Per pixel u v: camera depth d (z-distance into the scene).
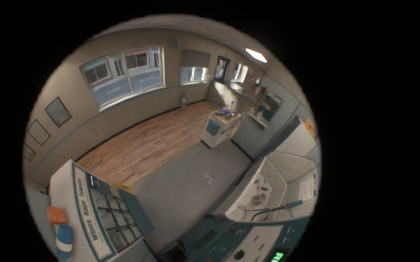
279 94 0.818
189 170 2.104
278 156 1.053
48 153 1.307
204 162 2.205
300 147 0.643
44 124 0.882
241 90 2.876
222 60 2.389
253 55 1.370
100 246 0.319
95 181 0.702
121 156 2.292
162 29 0.868
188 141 2.521
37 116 0.612
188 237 1.192
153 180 1.990
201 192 1.862
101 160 2.237
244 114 2.740
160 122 2.927
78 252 0.212
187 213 1.667
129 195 1.390
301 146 0.620
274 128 1.284
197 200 1.784
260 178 1.435
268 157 1.246
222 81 3.434
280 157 1.023
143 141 2.527
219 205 1.363
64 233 0.196
